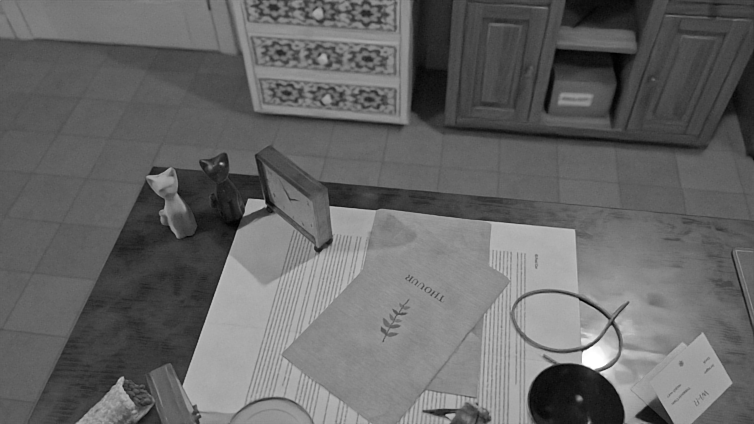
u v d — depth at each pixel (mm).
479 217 986
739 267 916
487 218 984
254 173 2367
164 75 2726
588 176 2324
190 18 2702
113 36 2826
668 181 2302
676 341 850
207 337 867
